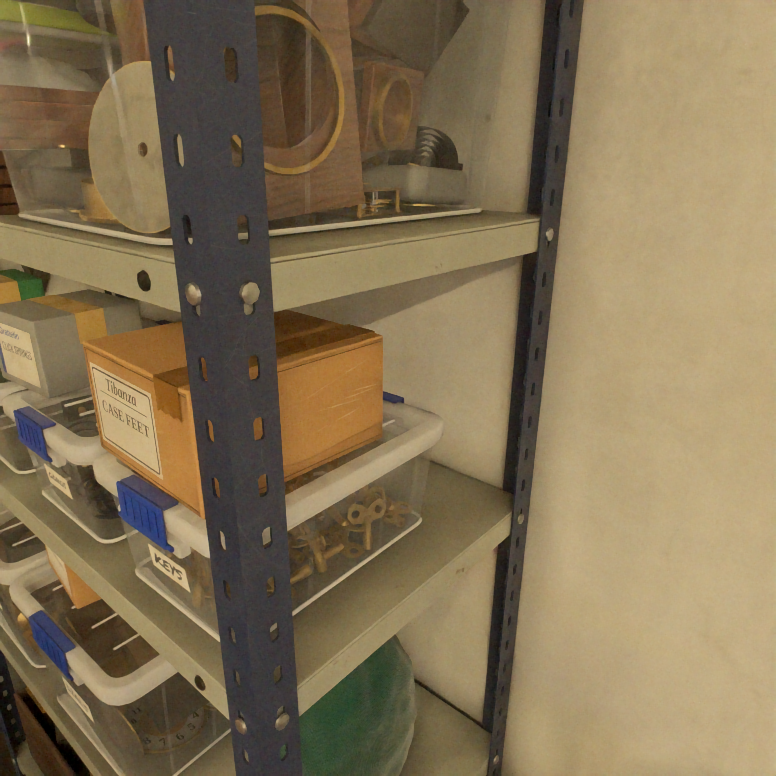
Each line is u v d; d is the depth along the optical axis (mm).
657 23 496
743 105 473
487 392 708
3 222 488
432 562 588
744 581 573
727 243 506
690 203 516
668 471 592
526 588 750
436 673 910
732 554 573
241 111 297
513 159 609
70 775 1037
